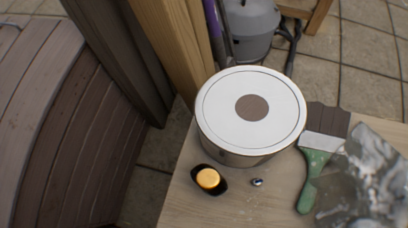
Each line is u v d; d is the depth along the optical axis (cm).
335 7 173.9
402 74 150.8
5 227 33.8
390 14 177.8
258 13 108.1
